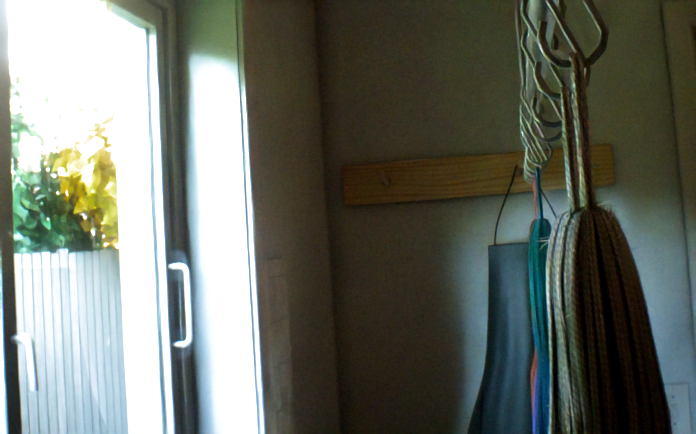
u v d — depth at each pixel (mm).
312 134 2303
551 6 540
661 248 2241
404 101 2412
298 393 1916
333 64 2460
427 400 2280
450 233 2338
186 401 1600
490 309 2231
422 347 2303
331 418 2204
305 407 1963
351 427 2300
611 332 380
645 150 2286
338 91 2446
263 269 1691
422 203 2362
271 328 1740
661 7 2332
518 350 2196
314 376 2074
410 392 2290
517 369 2188
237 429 1614
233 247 1669
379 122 2415
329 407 2194
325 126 2437
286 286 1881
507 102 2366
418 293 2327
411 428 2275
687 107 2271
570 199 529
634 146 2293
